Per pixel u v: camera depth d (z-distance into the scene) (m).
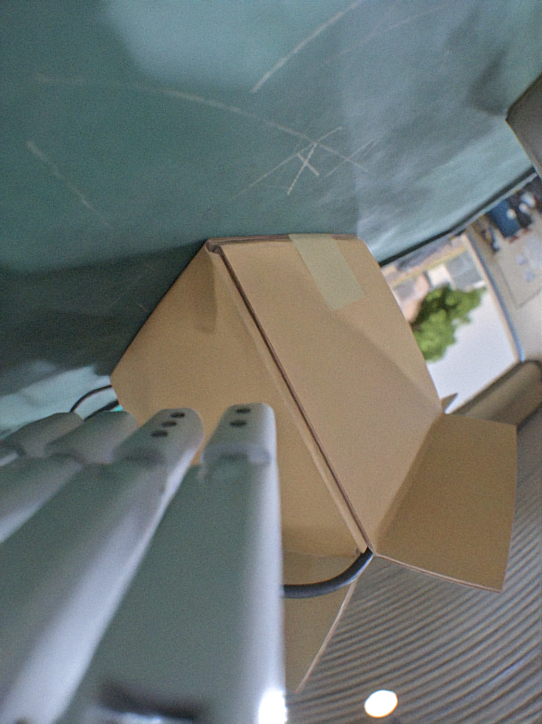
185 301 0.144
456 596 2.862
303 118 0.073
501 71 0.062
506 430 0.181
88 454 0.057
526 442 4.967
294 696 2.366
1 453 0.051
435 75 0.064
